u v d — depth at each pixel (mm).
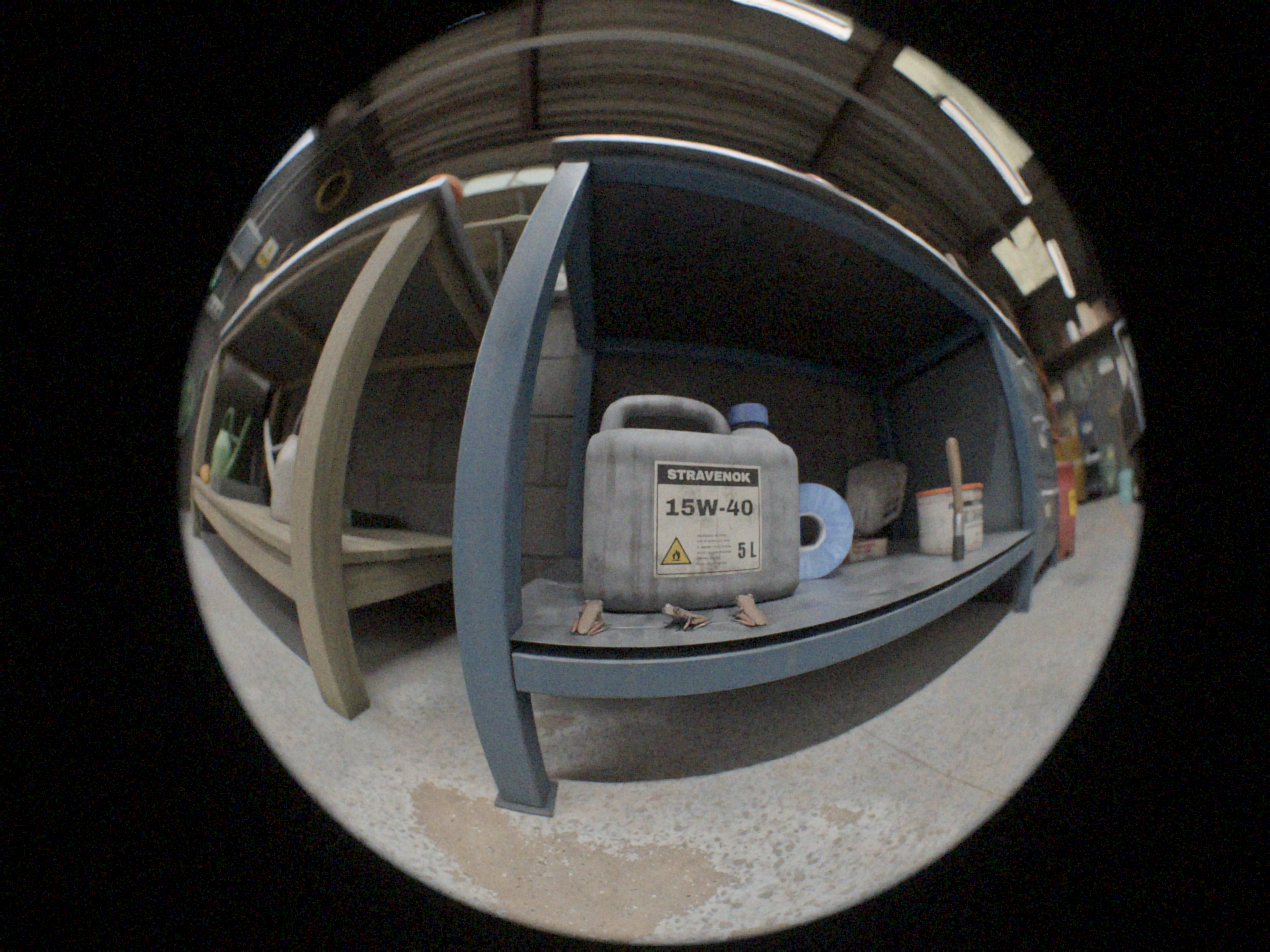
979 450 594
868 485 789
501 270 955
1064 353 1282
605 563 288
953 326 596
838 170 1686
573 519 767
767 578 315
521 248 247
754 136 1545
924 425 838
